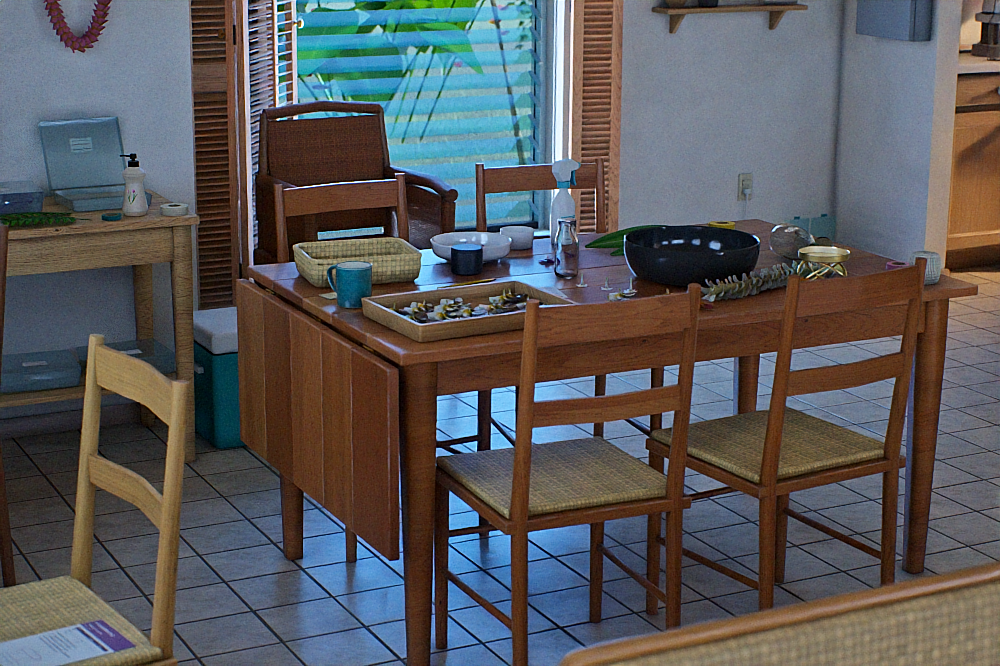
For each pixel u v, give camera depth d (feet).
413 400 12.895
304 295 14.224
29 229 16.810
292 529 15.567
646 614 14.578
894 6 25.345
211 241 23.115
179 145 19.020
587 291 14.435
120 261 17.379
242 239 21.637
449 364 12.999
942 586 7.919
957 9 25.235
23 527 16.332
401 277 14.635
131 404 19.376
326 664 13.622
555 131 25.227
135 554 15.729
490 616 14.515
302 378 14.046
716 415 19.813
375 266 14.530
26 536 16.117
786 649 7.522
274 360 14.567
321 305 13.912
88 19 18.311
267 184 20.931
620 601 14.832
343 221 21.750
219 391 18.361
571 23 24.590
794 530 16.432
